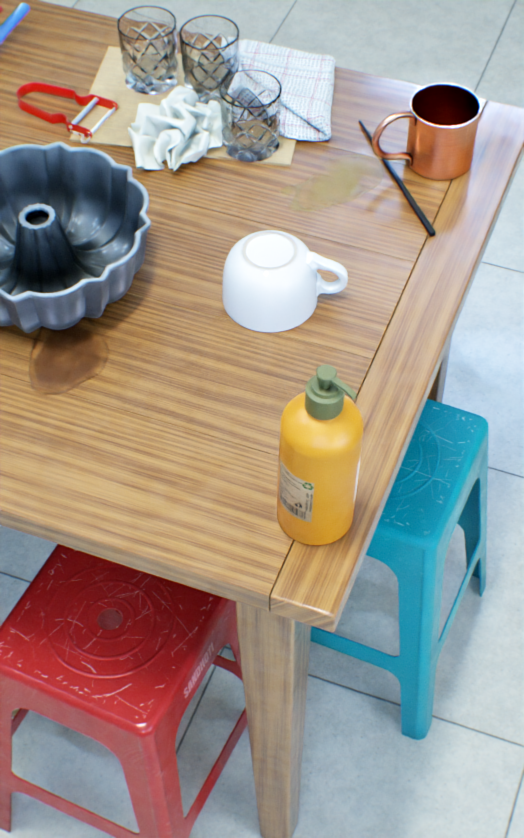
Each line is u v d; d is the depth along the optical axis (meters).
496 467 2.403
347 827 1.987
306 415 1.276
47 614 1.696
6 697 1.690
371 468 1.460
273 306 1.556
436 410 1.901
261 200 1.733
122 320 1.602
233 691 2.128
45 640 1.673
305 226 1.702
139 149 1.762
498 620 2.205
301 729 1.764
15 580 2.261
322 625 1.365
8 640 1.673
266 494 1.440
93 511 1.427
